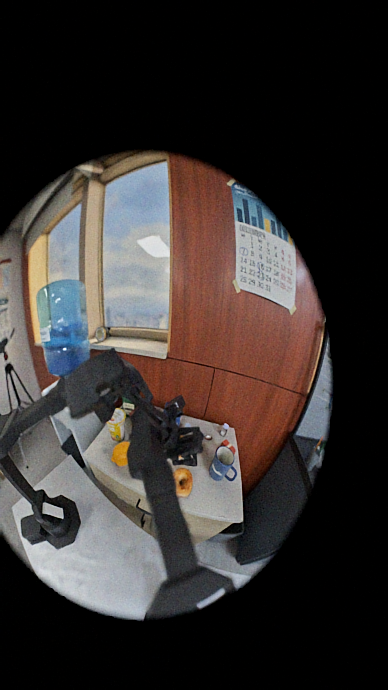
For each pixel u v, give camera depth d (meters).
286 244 0.174
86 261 0.711
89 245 0.680
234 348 0.486
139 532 0.361
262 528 0.360
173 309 0.545
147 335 0.849
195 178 0.225
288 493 0.286
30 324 1.192
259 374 0.462
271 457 0.542
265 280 0.306
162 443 0.220
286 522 0.209
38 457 1.206
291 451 0.367
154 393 0.757
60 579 0.154
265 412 0.496
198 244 0.384
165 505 0.134
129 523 0.388
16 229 0.569
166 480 0.158
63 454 1.328
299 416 0.356
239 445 0.630
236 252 0.327
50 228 0.815
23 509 0.303
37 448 1.306
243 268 0.341
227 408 0.595
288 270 0.223
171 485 0.152
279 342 0.364
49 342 0.445
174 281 0.494
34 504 0.232
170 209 0.349
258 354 0.438
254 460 0.610
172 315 0.558
